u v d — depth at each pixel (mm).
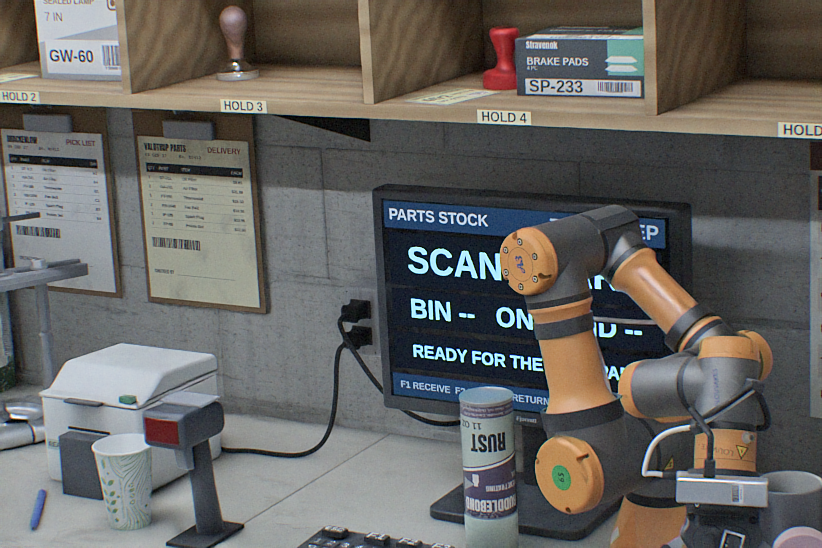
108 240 2971
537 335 2172
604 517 2424
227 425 2878
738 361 1980
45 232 3031
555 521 2401
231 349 2923
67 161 2974
